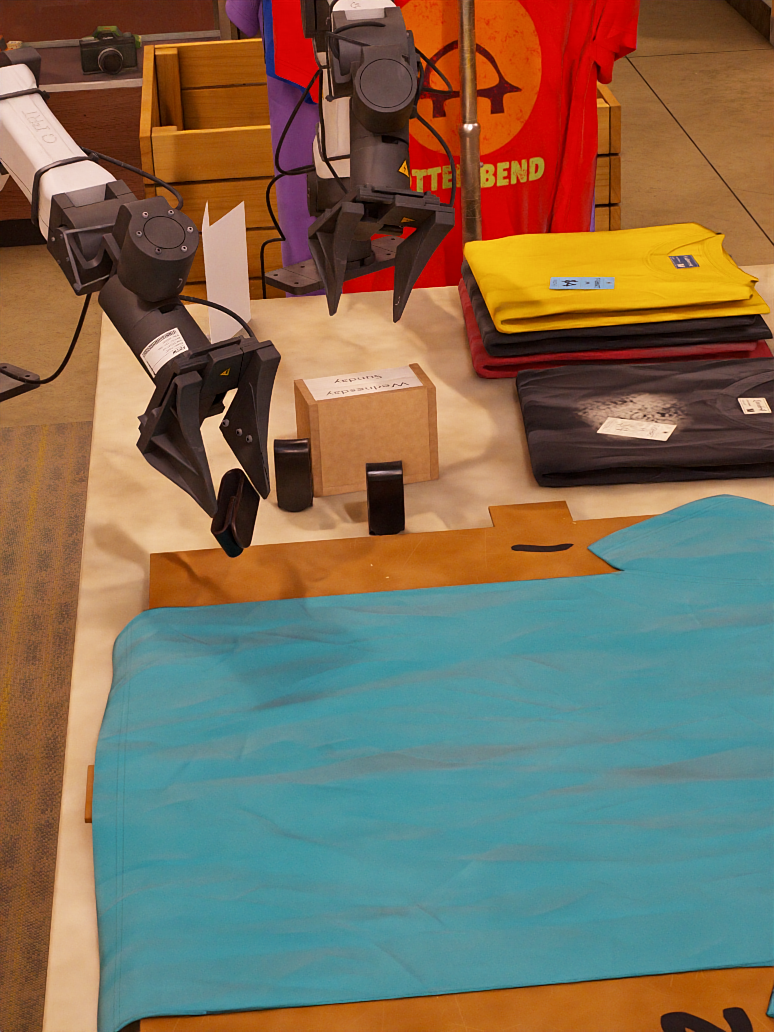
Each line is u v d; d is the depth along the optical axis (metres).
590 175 2.829
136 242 1.696
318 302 2.489
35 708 3.413
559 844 1.446
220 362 1.712
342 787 1.519
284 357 2.339
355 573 1.823
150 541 1.947
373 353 2.338
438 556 1.845
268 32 2.748
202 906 1.399
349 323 2.424
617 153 3.553
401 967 1.335
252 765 1.549
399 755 1.554
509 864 1.428
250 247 3.546
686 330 2.240
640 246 2.386
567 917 1.373
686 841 1.443
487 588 1.782
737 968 1.326
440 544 1.865
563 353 2.249
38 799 3.176
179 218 1.723
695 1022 1.281
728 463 2.001
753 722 1.575
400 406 1.999
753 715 1.583
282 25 2.689
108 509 2.011
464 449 2.101
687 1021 1.283
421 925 1.372
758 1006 1.293
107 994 1.343
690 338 2.250
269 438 2.144
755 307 2.250
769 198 5.598
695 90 6.582
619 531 1.859
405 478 2.032
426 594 1.776
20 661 3.552
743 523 1.866
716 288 2.259
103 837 1.480
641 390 2.152
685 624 1.711
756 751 1.539
